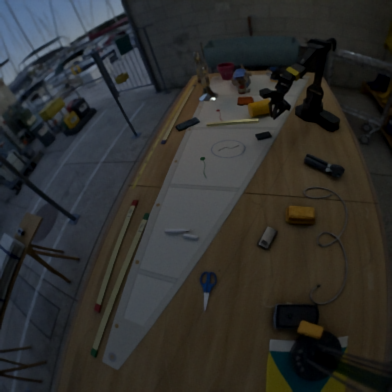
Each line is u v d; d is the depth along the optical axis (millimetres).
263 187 780
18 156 2733
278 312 485
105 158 2549
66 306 1414
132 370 470
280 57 1990
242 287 581
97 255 760
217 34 2376
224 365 447
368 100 2186
